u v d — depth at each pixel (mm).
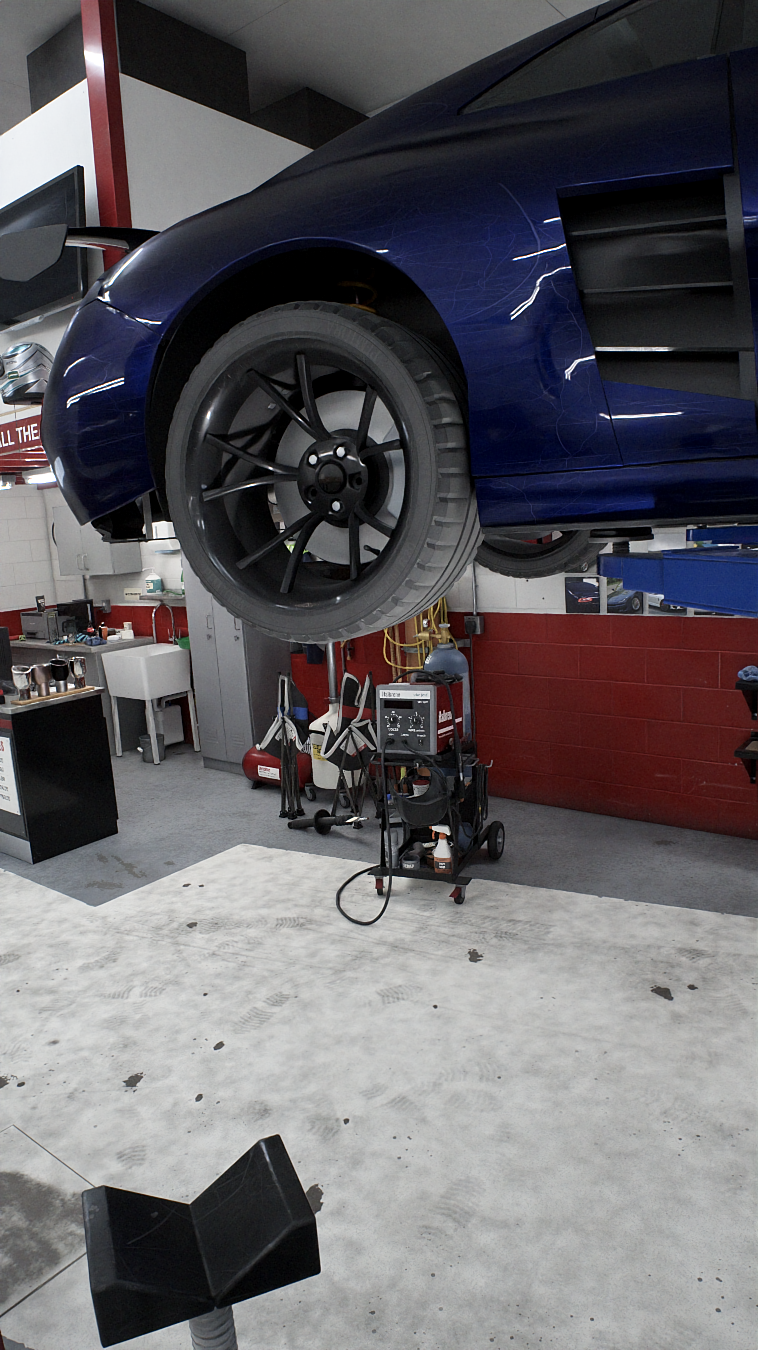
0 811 4940
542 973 3357
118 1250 408
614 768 4948
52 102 3823
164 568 7145
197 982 3452
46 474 5934
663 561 1414
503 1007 3141
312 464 1874
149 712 6683
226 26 4109
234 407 1813
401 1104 2646
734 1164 2291
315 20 4112
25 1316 1947
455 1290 1967
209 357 1746
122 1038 3086
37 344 3927
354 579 1737
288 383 1851
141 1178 2388
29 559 8014
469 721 4426
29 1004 3347
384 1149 2454
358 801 5582
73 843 5016
